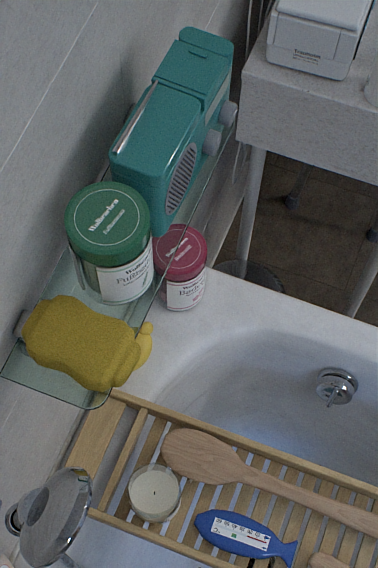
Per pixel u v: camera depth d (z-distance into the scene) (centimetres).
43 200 72.8
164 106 74.7
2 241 67.3
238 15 121.8
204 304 124.0
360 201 198.6
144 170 72.1
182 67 76.3
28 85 61.3
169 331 122.3
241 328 123.0
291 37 111.5
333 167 131.1
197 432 110.6
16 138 62.6
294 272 191.4
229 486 112.3
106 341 73.2
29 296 78.6
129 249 69.5
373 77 111.4
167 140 73.3
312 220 196.7
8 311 74.6
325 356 124.0
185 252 112.6
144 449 114.5
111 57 76.2
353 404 132.0
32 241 73.9
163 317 123.2
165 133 73.6
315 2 108.0
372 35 120.2
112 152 72.5
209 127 81.1
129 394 115.0
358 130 120.9
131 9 76.7
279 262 192.5
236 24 122.8
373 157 125.1
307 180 201.1
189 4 94.7
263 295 124.4
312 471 111.1
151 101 74.9
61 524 61.0
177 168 75.4
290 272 191.5
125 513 111.1
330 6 107.7
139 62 84.7
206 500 111.6
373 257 154.5
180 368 121.3
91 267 73.9
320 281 190.4
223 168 159.3
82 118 74.7
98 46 72.0
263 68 118.2
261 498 111.6
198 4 98.4
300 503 108.6
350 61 111.9
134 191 71.5
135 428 113.5
